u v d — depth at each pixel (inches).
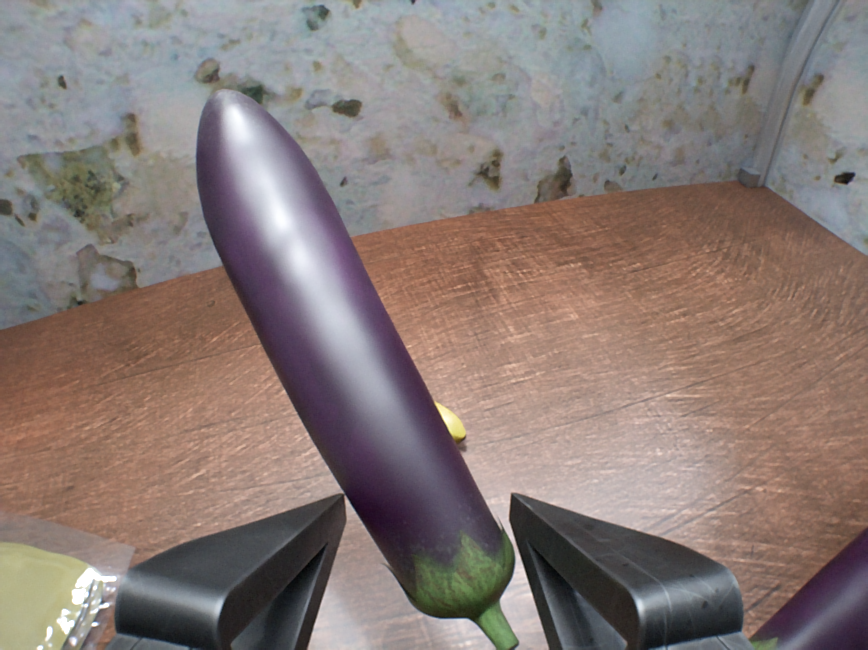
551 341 16.79
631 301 18.25
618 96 21.00
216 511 12.28
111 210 17.35
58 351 17.24
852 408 13.56
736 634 2.31
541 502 4.81
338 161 19.58
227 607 2.48
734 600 2.36
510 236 21.79
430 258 20.68
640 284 19.02
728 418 13.87
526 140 21.45
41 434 13.99
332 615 10.25
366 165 20.09
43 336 18.01
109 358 16.85
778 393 14.40
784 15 19.75
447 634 9.88
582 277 19.43
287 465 13.45
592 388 15.17
